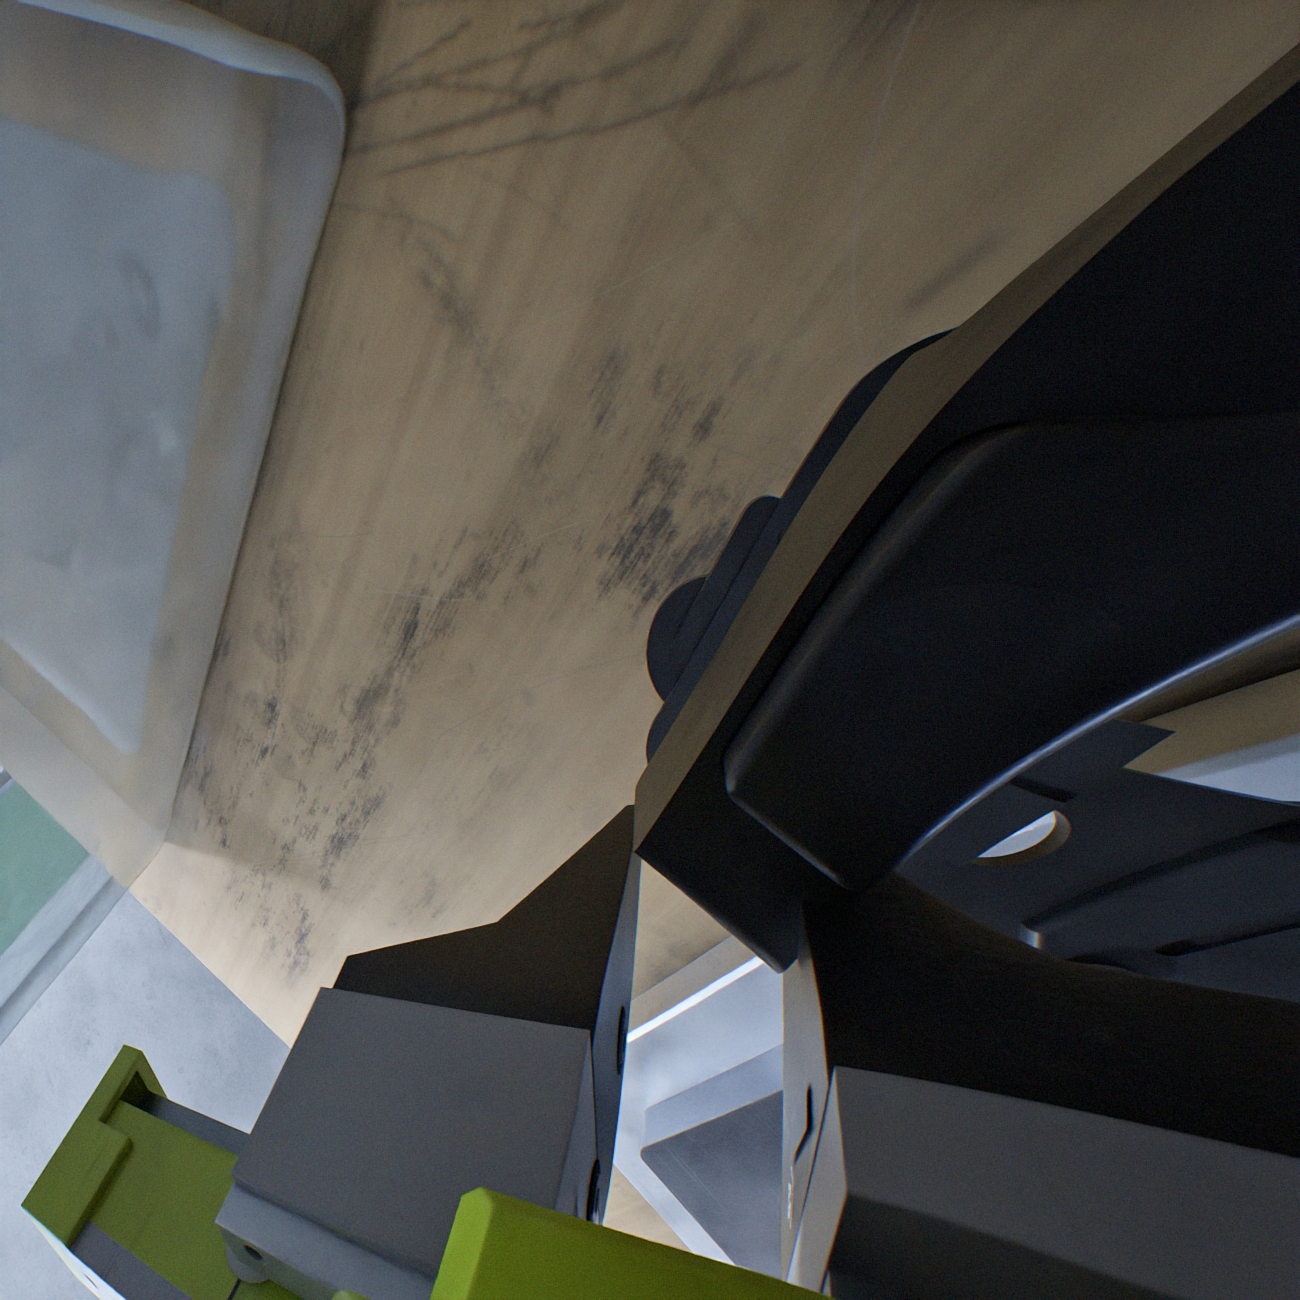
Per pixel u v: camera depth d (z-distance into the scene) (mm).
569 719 175
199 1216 86
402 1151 65
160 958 1519
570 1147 56
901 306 95
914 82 87
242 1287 76
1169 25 81
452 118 123
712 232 105
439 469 167
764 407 112
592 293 123
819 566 54
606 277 120
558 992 70
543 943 79
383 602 198
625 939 84
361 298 157
